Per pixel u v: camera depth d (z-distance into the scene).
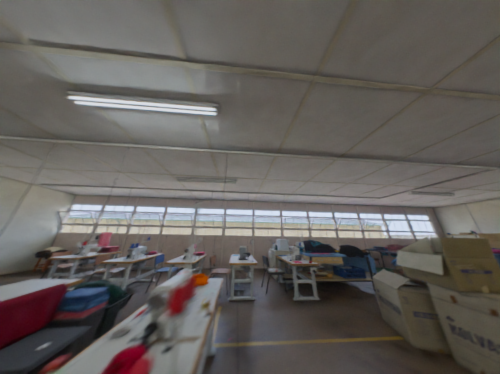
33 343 0.984
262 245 5.273
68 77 1.290
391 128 1.822
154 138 2.097
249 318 1.989
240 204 5.756
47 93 1.443
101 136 2.074
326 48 1.059
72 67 1.211
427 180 3.437
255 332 1.705
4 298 1.100
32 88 1.395
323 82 1.293
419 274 1.622
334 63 1.149
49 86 1.373
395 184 3.733
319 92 1.383
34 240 4.301
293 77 1.250
